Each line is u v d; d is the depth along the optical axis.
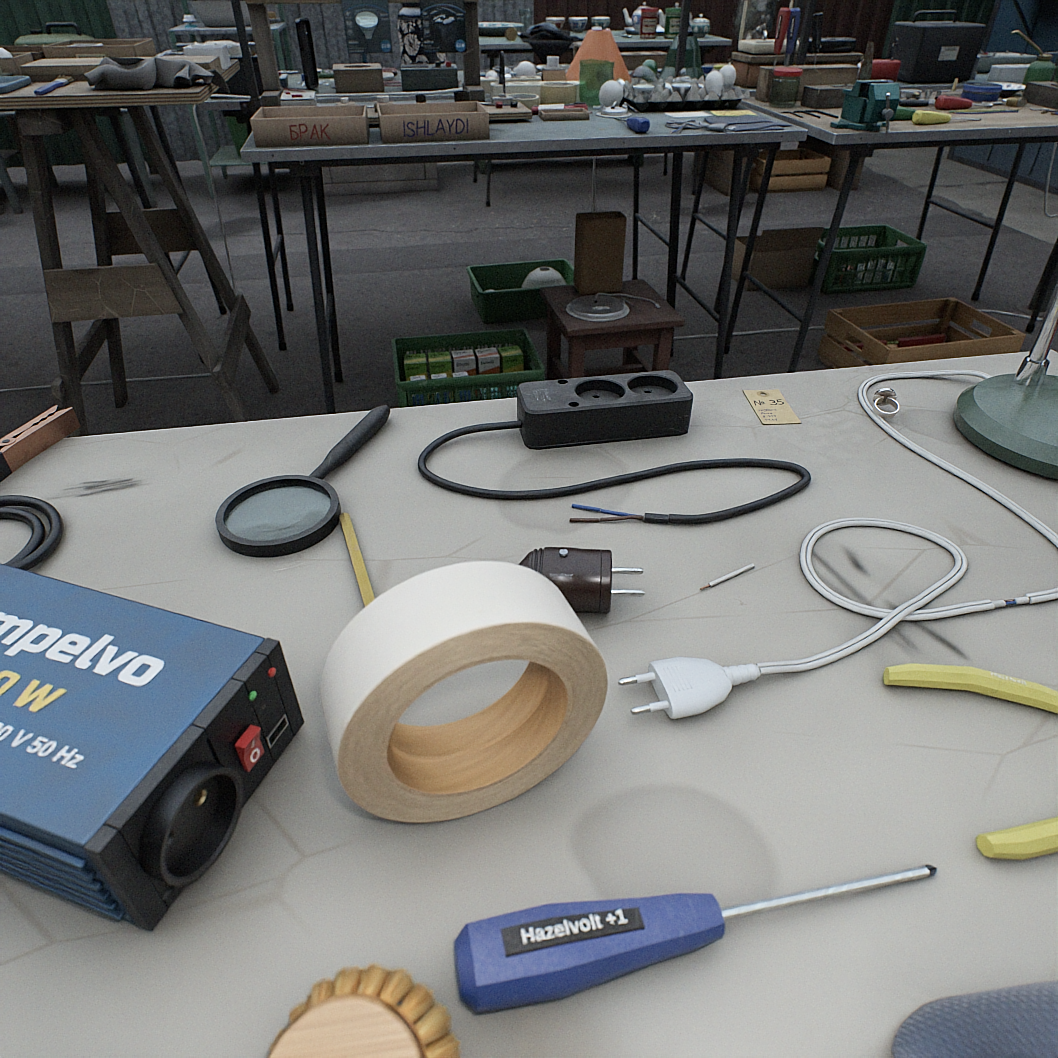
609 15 4.515
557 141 1.535
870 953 0.281
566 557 0.411
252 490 0.514
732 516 0.500
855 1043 0.258
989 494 0.521
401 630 0.266
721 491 0.527
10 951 0.282
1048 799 0.333
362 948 0.283
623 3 4.476
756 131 1.600
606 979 0.264
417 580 0.282
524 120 1.710
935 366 0.690
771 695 0.380
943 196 4.132
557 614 0.283
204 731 0.289
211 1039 0.259
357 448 0.563
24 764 0.276
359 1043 0.210
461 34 1.788
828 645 0.408
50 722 0.291
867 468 0.551
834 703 0.376
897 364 0.694
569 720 0.313
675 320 1.925
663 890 0.300
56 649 0.321
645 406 0.567
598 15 4.489
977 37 2.249
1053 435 0.539
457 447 0.575
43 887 0.287
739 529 0.492
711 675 0.375
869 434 0.591
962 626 0.420
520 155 1.569
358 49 1.777
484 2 4.354
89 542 0.481
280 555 0.469
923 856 0.312
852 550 0.474
